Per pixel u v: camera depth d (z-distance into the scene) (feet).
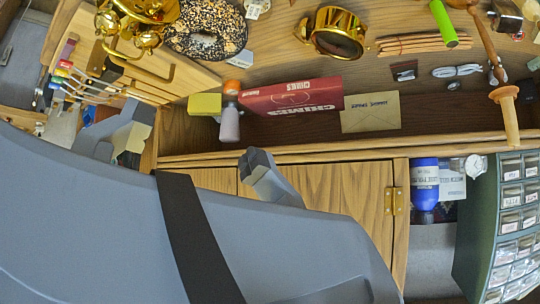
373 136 1.692
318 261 0.248
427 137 0.798
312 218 0.306
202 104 1.553
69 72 0.820
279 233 0.237
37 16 1.338
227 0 0.673
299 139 1.975
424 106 1.518
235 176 1.201
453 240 1.383
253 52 1.061
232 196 0.231
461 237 1.065
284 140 2.039
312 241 0.268
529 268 0.446
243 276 0.167
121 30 0.458
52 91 0.955
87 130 0.167
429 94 1.502
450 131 1.406
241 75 1.324
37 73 1.826
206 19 0.641
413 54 0.985
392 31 0.822
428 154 0.796
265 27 0.856
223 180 1.236
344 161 1.015
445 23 0.540
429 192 0.820
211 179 1.278
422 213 0.855
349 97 1.665
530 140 0.530
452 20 0.636
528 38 0.423
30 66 1.625
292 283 0.196
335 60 1.139
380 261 0.336
